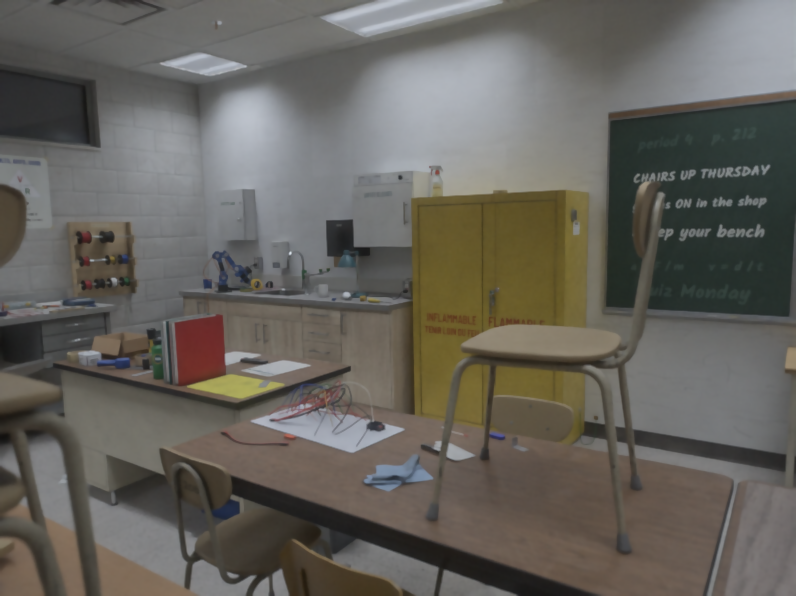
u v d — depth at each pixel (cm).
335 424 213.0
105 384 301.2
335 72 491.5
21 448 105.3
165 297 572.6
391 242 447.3
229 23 417.6
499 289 379.4
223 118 574.1
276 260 539.9
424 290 411.5
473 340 147.9
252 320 497.1
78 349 435.1
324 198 513.5
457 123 433.9
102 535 284.6
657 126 357.6
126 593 116.1
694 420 365.8
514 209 367.6
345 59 484.3
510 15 402.5
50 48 465.2
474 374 396.7
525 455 181.7
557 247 354.9
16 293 463.3
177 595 115.2
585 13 375.0
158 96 555.3
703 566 121.3
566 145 391.0
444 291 402.6
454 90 432.3
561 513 144.7
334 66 491.4
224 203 564.3
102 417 306.5
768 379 341.0
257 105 546.4
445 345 406.9
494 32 410.2
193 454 188.1
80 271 501.3
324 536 229.0
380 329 422.1
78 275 500.1
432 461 178.5
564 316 358.1
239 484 169.8
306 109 513.7
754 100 327.7
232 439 199.8
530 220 362.6
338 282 513.6
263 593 236.5
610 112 371.1
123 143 529.3
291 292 531.4
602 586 115.3
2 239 96.7
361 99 479.8
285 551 135.0
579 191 369.6
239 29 430.5
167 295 574.3
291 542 133.2
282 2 381.0
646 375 378.8
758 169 331.1
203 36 444.3
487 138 422.0
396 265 478.7
